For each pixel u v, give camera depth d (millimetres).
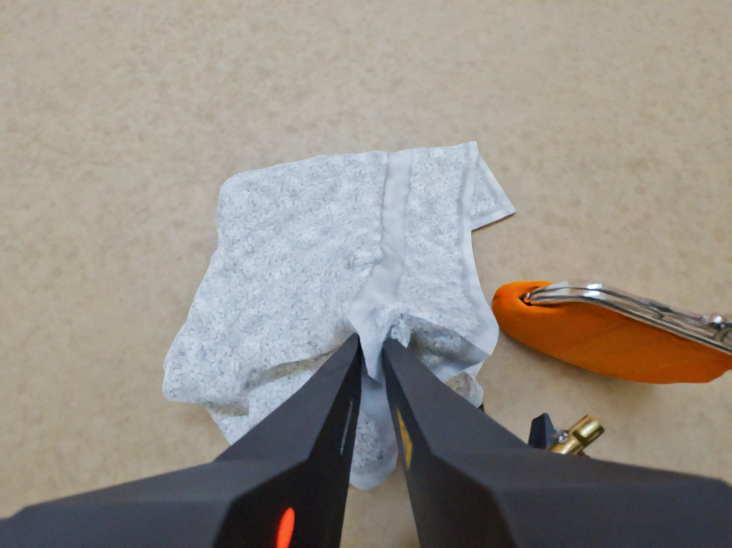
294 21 237
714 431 154
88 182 204
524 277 178
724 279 174
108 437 162
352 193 174
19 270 189
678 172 192
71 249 191
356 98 215
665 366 116
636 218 185
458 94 213
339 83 219
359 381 89
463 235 172
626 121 203
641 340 110
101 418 164
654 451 152
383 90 216
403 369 72
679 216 185
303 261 146
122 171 205
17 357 175
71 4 250
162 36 237
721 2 229
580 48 221
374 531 147
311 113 213
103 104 221
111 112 219
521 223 187
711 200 187
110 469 158
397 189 181
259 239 149
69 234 194
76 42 238
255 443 50
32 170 208
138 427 163
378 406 97
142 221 195
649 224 184
